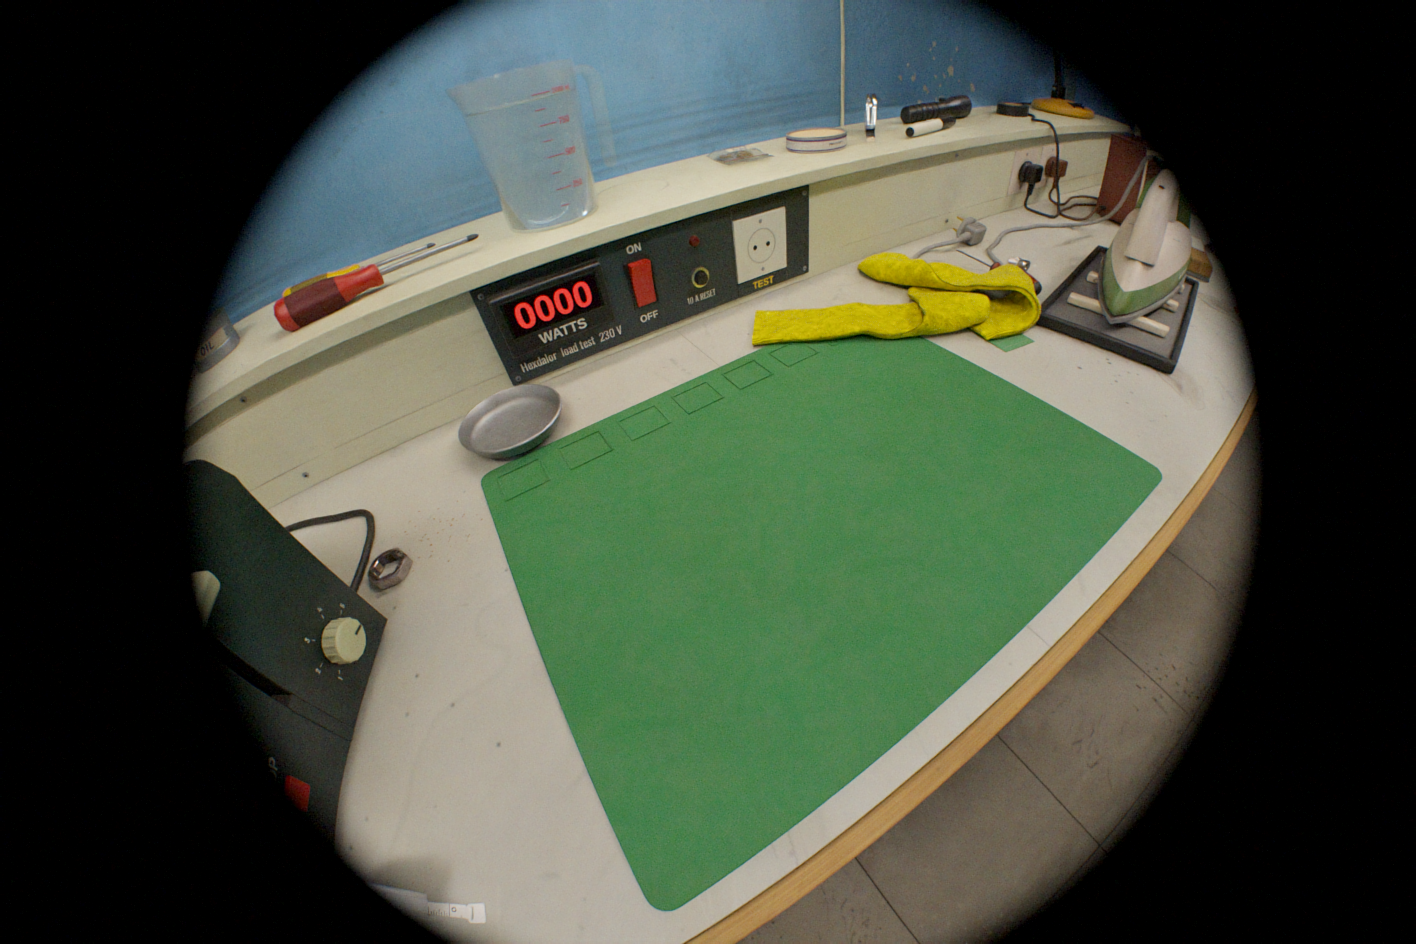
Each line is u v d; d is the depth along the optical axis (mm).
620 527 356
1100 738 902
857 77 688
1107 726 916
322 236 467
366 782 241
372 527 382
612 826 220
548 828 223
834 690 257
